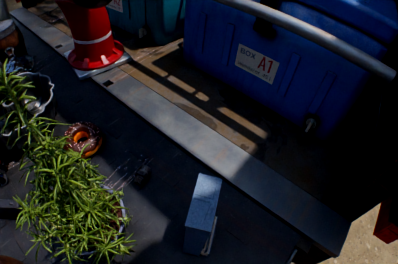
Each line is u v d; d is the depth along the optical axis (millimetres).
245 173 564
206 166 578
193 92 741
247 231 470
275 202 518
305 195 534
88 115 643
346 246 1136
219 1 532
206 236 315
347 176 439
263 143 630
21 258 373
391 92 547
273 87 664
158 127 636
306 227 480
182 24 926
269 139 641
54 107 586
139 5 833
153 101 700
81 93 701
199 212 309
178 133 628
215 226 435
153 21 839
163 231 457
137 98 703
